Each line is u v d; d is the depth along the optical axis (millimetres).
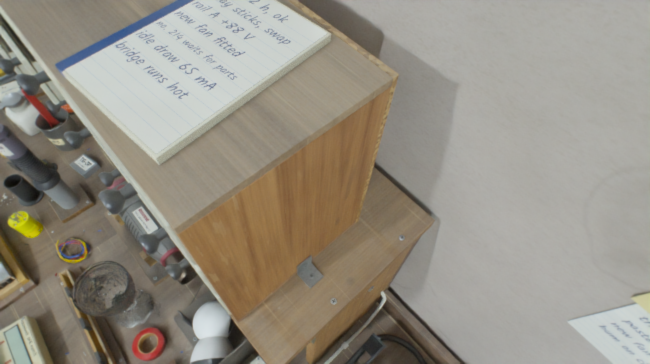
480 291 527
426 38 350
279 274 399
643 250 308
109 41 270
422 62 370
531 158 339
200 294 798
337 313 422
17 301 776
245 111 252
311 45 278
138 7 304
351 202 407
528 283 440
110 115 237
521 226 396
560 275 394
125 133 238
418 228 480
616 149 278
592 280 366
